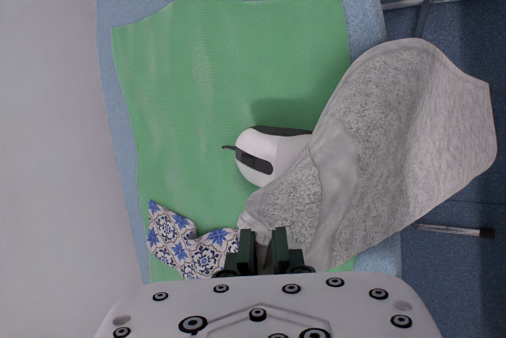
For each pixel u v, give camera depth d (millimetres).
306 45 387
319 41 379
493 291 1203
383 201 329
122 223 691
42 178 580
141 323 125
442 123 470
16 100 546
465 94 574
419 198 385
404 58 346
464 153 518
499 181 1118
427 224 1251
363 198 294
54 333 598
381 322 116
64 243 609
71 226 618
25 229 562
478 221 1179
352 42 363
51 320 594
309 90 398
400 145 337
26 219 563
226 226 507
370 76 325
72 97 611
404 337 110
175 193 543
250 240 208
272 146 395
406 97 324
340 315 120
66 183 609
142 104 531
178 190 538
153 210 572
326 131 307
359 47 361
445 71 466
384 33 358
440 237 1257
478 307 1242
